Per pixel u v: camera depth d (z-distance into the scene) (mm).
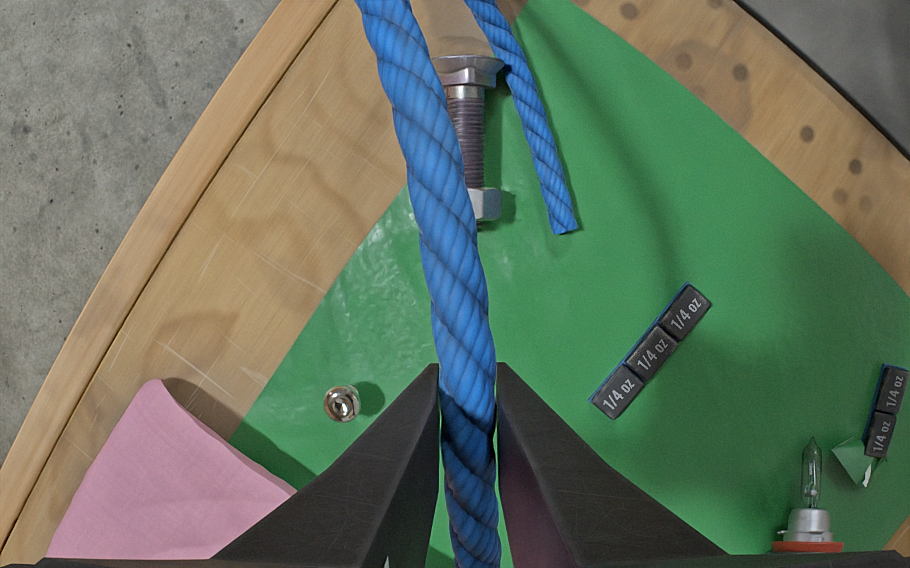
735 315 258
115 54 1141
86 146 1159
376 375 267
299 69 259
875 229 254
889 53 241
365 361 267
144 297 270
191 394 273
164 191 266
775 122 252
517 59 244
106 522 261
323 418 270
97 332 273
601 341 262
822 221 254
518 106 248
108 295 271
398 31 117
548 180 248
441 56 232
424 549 106
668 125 253
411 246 262
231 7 1124
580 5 252
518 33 253
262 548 73
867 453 255
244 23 1126
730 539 267
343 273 264
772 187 253
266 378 271
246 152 263
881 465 261
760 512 265
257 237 266
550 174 248
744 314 258
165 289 270
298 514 79
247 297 268
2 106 1160
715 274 257
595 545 72
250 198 265
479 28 255
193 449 253
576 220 258
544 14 252
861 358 258
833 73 243
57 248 1179
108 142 1156
